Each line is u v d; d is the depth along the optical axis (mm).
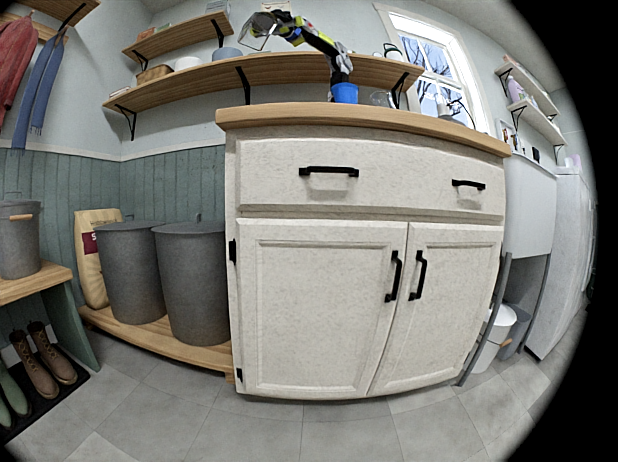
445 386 415
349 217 395
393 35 706
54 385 327
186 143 1037
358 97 848
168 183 1092
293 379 451
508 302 490
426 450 199
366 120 329
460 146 315
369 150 352
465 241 324
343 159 365
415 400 421
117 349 723
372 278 387
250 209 417
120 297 739
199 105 1005
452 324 353
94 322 723
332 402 523
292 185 389
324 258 401
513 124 561
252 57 686
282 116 356
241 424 452
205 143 1017
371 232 371
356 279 394
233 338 479
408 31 771
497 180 280
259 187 401
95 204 977
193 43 952
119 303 743
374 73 695
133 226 754
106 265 719
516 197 284
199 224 721
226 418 473
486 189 294
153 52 953
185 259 634
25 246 362
